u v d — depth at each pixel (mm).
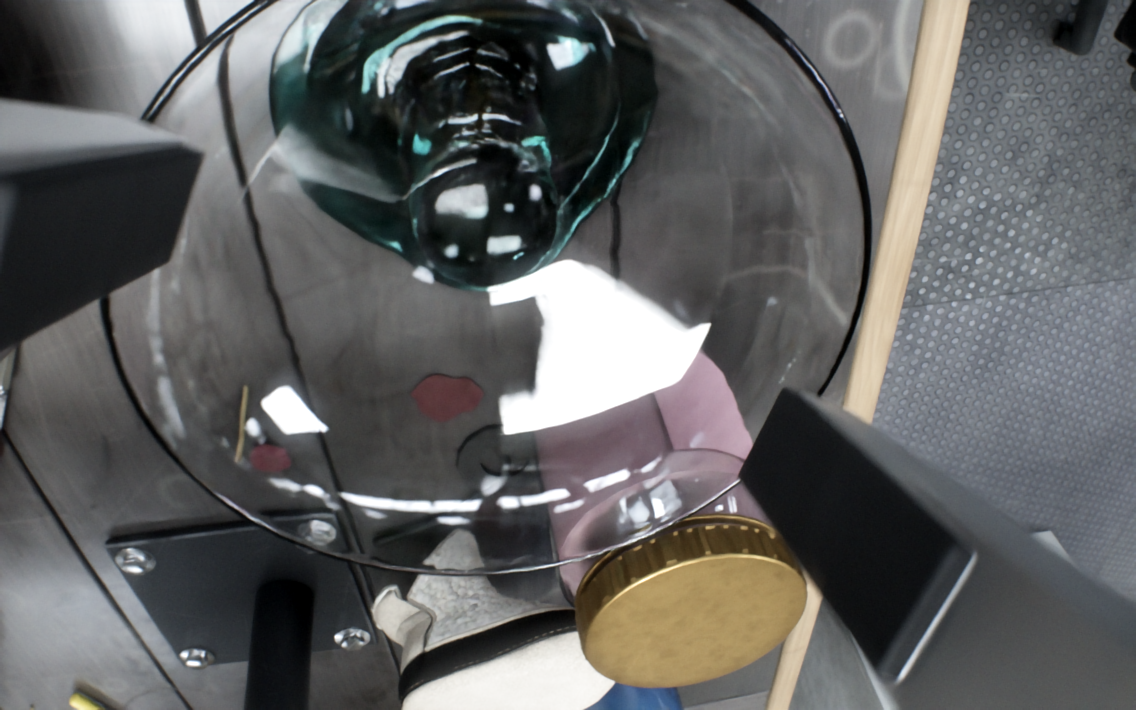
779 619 310
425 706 380
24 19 249
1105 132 1458
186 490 394
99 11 253
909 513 56
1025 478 2116
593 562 329
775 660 599
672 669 319
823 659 2146
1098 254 1653
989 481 2091
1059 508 2248
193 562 418
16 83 261
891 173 349
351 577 447
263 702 382
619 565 288
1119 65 1369
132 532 406
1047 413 1958
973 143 1429
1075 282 1692
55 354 333
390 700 545
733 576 286
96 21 255
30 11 248
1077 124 1437
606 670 311
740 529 290
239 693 513
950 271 1611
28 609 431
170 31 263
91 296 54
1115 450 2124
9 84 261
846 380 424
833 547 62
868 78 318
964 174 1468
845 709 2026
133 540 403
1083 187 1533
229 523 413
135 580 420
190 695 507
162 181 60
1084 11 1209
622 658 308
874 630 54
